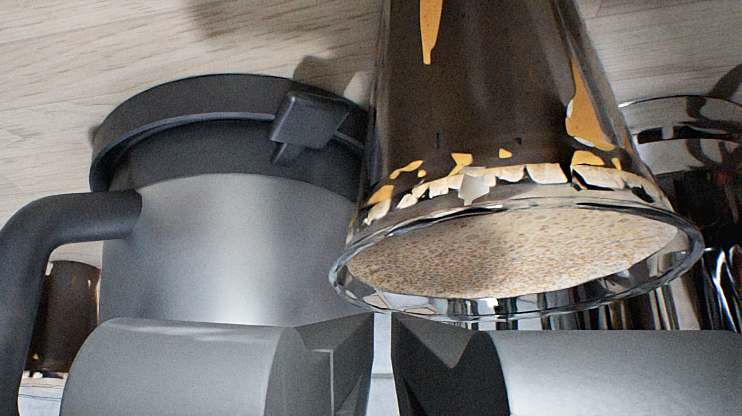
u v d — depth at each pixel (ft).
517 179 0.433
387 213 0.493
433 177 0.471
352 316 0.365
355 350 0.312
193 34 0.786
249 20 0.757
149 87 0.900
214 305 0.789
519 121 0.464
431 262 0.610
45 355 1.531
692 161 0.811
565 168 0.431
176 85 0.869
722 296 0.747
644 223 0.497
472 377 0.176
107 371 0.173
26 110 0.975
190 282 0.805
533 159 0.440
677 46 0.760
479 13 0.527
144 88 0.903
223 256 0.807
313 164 0.872
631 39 0.753
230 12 0.746
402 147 0.519
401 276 0.656
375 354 1.800
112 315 0.880
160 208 0.858
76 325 1.590
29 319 0.727
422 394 0.266
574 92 0.481
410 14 0.582
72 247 1.568
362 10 0.731
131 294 0.852
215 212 0.826
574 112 0.470
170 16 0.758
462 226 0.523
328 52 0.805
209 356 0.168
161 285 0.822
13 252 0.731
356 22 0.750
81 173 1.173
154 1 0.735
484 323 1.737
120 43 0.811
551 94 0.474
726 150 0.816
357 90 0.880
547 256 0.577
